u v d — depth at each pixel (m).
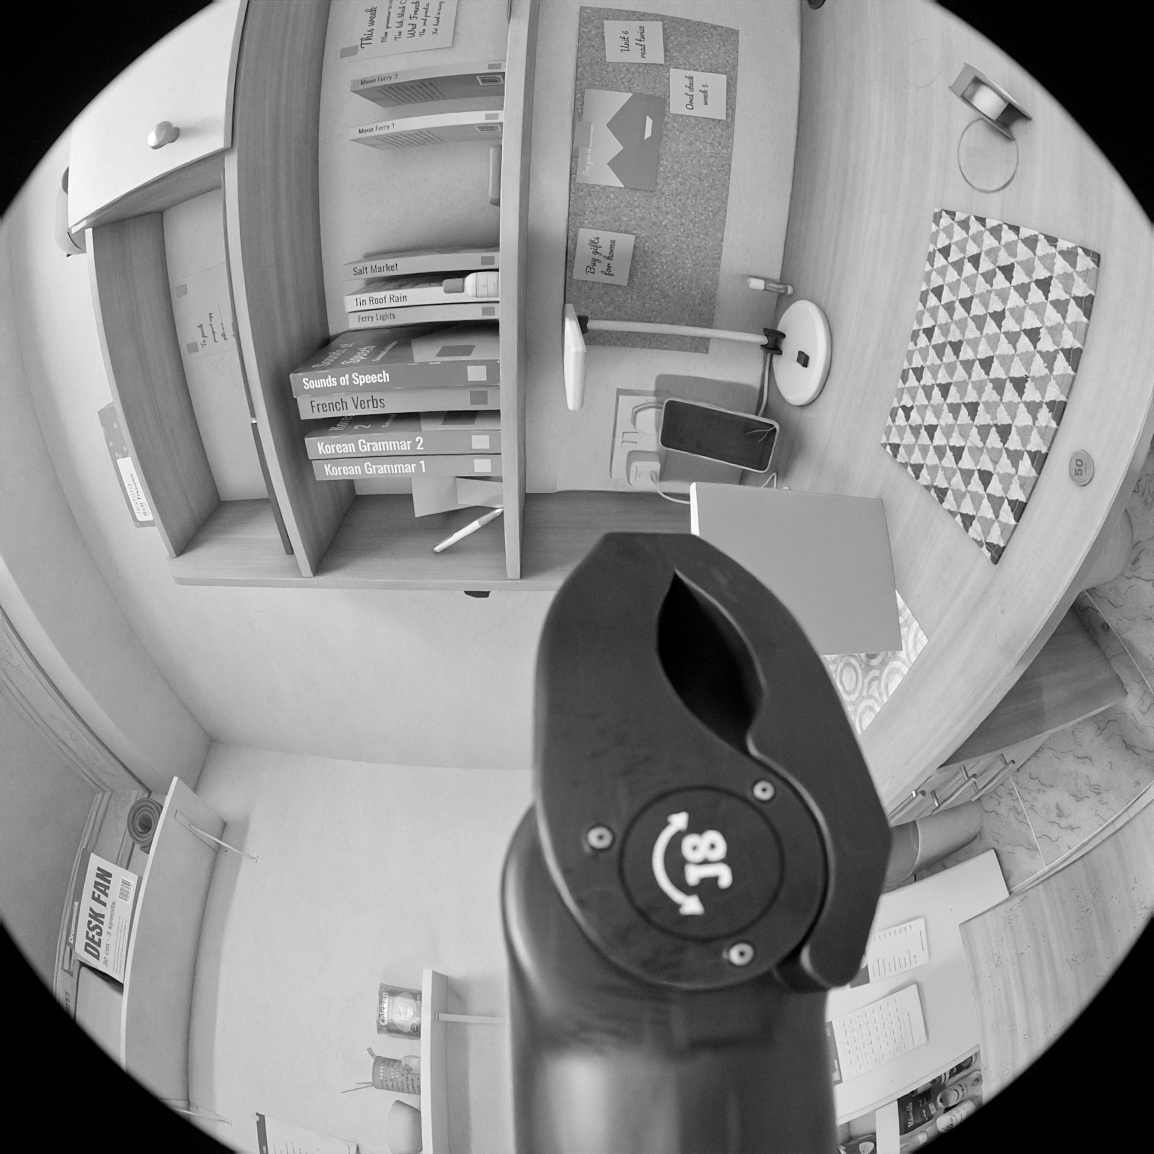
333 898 1.091
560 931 0.068
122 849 0.983
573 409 0.429
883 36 0.217
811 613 0.417
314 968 0.914
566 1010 0.058
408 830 1.295
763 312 0.673
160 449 0.608
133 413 0.526
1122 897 0.097
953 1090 0.359
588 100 0.452
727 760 0.082
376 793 1.375
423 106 0.441
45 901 0.579
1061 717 0.477
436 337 0.584
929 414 0.361
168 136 0.227
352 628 1.064
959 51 0.142
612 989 0.060
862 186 0.381
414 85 0.352
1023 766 0.764
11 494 0.566
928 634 0.379
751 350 0.714
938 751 0.346
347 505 0.790
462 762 1.451
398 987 0.844
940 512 0.363
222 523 0.755
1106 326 0.151
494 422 0.581
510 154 0.352
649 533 0.147
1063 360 0.197
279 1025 0.745
